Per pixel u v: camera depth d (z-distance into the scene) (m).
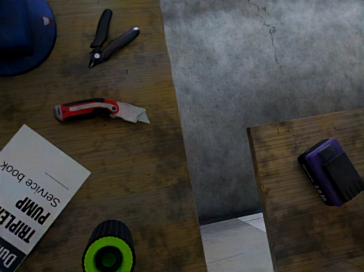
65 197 0.580
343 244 0.690
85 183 0.594
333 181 0.634
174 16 1.607
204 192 1.547
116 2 0.637
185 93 1.579
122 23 0.635
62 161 0.585
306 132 0.700
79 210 0.588
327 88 1.715
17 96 0.589
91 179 0.597
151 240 0.605
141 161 0.616
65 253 0.577
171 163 0.625
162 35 0.647
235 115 1.612
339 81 1.731
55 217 0.574
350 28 1.775
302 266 0.669
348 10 1.784
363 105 1.742
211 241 1.127
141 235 0.602
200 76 1.600
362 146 0.720
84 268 0.440
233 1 1.670
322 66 1.723
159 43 0.644
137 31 0.628
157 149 0.623
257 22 1.682
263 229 1.162
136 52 0.634
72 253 0.579
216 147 1.579
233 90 1.623
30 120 0.589
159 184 0.617
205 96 1.595
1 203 0.561
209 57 1.618
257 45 1.669
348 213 0.699
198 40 1.617
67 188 0.582
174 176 0.624
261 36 1.678
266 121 1.637
